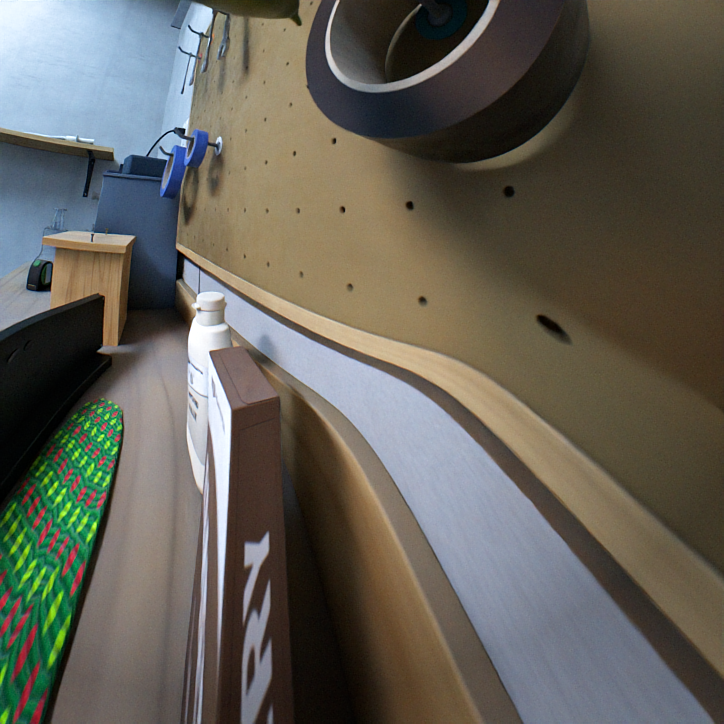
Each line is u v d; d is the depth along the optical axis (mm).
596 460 56
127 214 494
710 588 51
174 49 1634
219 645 72
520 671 77
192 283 444
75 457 140
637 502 54
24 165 947
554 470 59
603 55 63
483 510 79
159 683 101
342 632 101
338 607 102
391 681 89
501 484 76
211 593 83
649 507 53
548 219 67
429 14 137
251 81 353
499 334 69
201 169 469
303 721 98
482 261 84
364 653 95
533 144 80
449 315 86
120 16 1520
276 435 90
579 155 64
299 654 102
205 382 154
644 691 66
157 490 128
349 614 99
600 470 56
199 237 399
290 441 134
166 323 377
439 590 83
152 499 125
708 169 50
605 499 55
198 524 119
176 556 114
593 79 64
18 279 426
